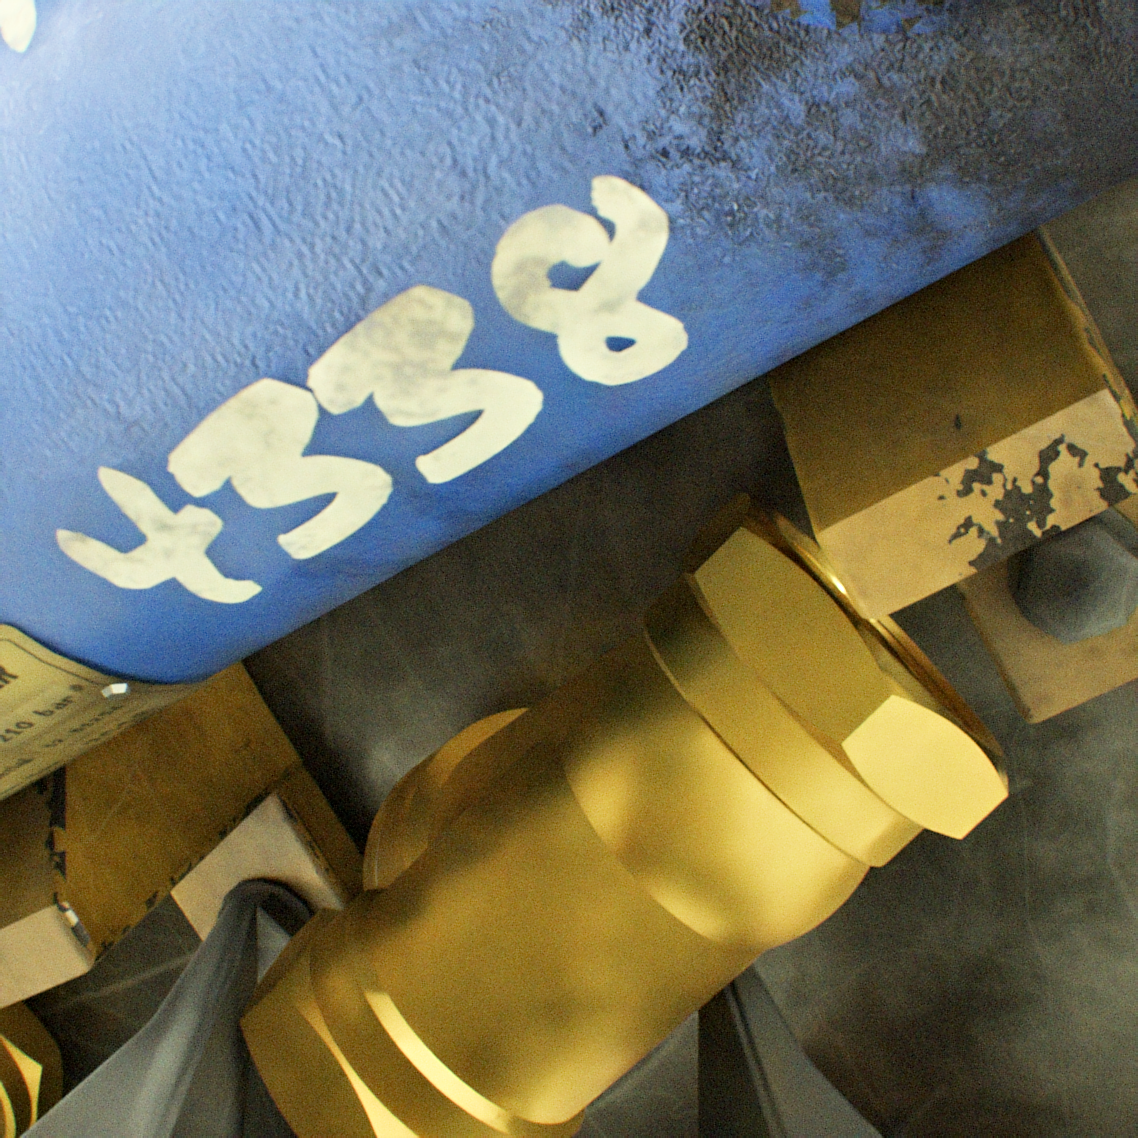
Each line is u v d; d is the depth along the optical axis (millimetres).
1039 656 192
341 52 102
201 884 245
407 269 109
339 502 126
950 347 140
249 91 105
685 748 148
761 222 107
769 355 125
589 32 98
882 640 177
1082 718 205
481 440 122
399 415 118
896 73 98
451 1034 157
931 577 138
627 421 127
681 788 148
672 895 150
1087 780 207
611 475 215
